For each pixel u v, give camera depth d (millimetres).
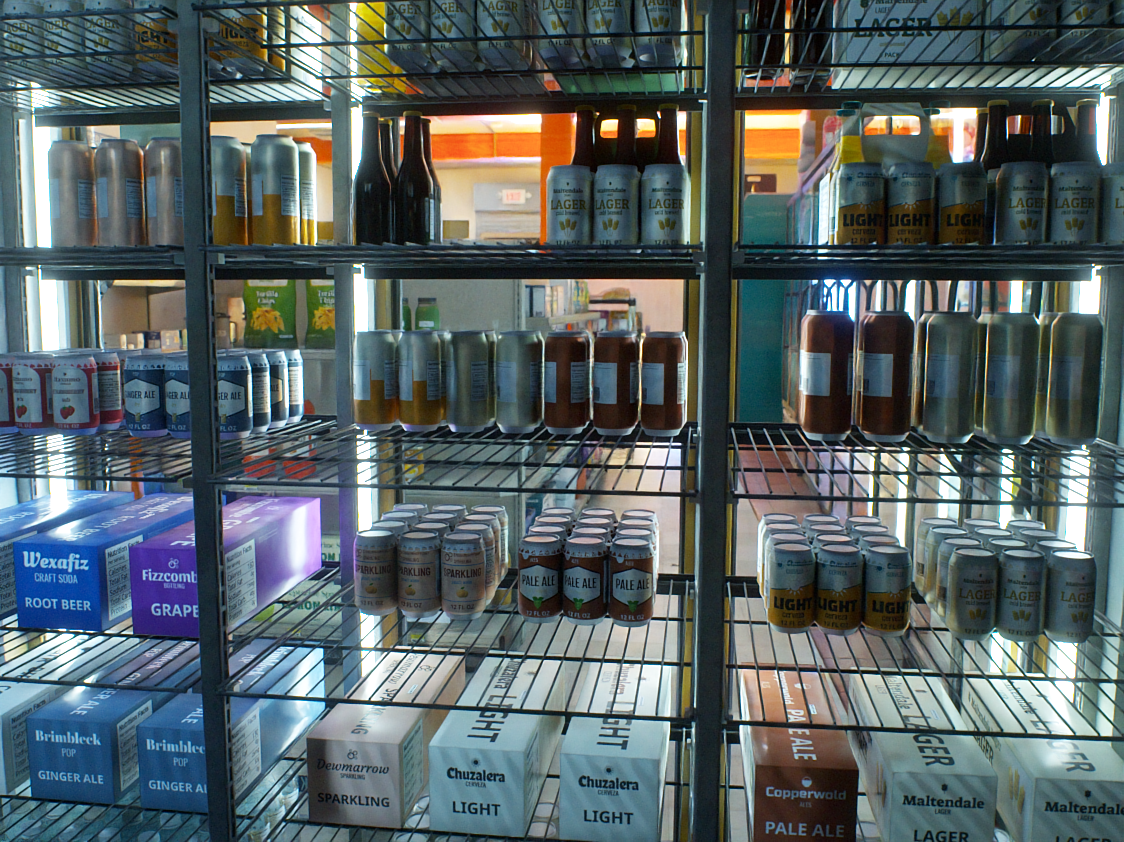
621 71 1482
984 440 1678
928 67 1461
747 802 1515
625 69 1478
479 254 1339
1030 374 1507
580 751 1402
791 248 1108
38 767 1502
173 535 1518
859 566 1453
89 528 1558
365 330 1820
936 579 1574
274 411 1681
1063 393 1509
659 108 1569
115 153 1644
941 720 1503
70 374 1563
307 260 1623
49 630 1470
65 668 1699
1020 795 1378
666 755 1658
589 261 1516
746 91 1664
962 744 1421
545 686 1641
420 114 1621
